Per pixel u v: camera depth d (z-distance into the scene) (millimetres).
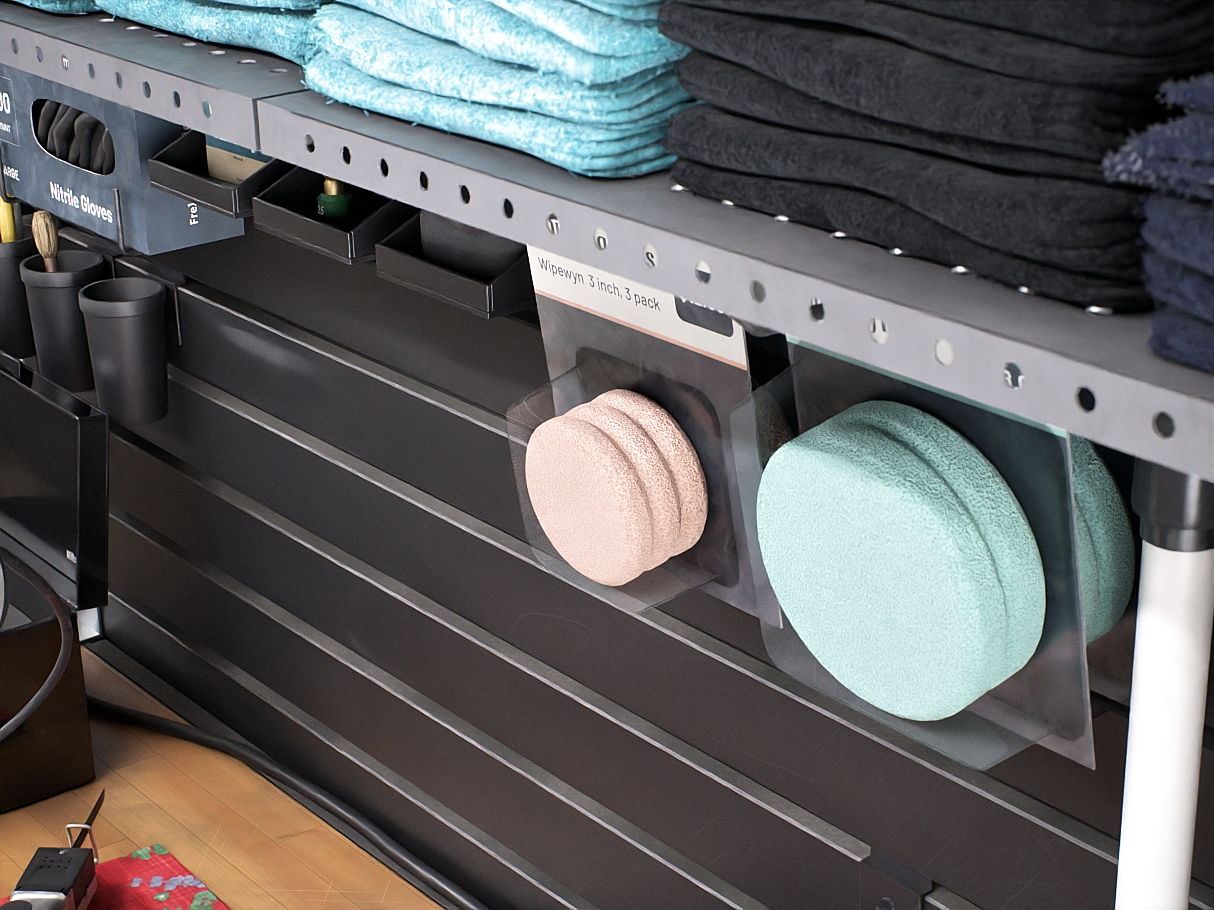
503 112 811
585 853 1427
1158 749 909
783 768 1247
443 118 831
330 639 1648
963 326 632
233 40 982
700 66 738
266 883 1578
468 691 1491
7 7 1103
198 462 1718
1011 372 900
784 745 1242
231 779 1712
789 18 706
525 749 1453
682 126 748
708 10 724
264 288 1571
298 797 1686
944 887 1188
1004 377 625
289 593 1655
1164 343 594
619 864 1400
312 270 1514
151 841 1632
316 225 1316
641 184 774
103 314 1645
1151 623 894
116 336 1652
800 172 707
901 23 661
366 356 1514
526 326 1335
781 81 700
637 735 1350
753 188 730
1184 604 885
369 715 1605
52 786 1687
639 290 1078
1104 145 614
